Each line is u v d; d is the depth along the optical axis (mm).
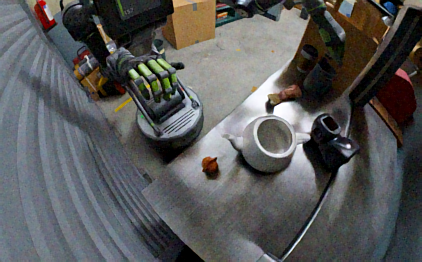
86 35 352
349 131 373
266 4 352
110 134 1201
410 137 274
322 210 272
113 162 782
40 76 405
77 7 243
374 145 337
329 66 364
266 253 242
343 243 217
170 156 1186
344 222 245
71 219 212
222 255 248
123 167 868
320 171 319
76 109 727
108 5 310
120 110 1417
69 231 182
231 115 401
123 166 902
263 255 236
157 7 433
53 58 693
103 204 391
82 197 313
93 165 509
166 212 294
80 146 516
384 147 327
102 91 1405
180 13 1425
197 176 330
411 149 247
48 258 89
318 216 267
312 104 418
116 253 254
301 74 484
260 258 234
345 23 259
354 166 313
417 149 203
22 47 268
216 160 338
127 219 438
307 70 473
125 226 395
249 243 257
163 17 518
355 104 425
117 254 253
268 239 258
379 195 252
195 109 1073
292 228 263
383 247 162
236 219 284
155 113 964
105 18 339
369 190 270
